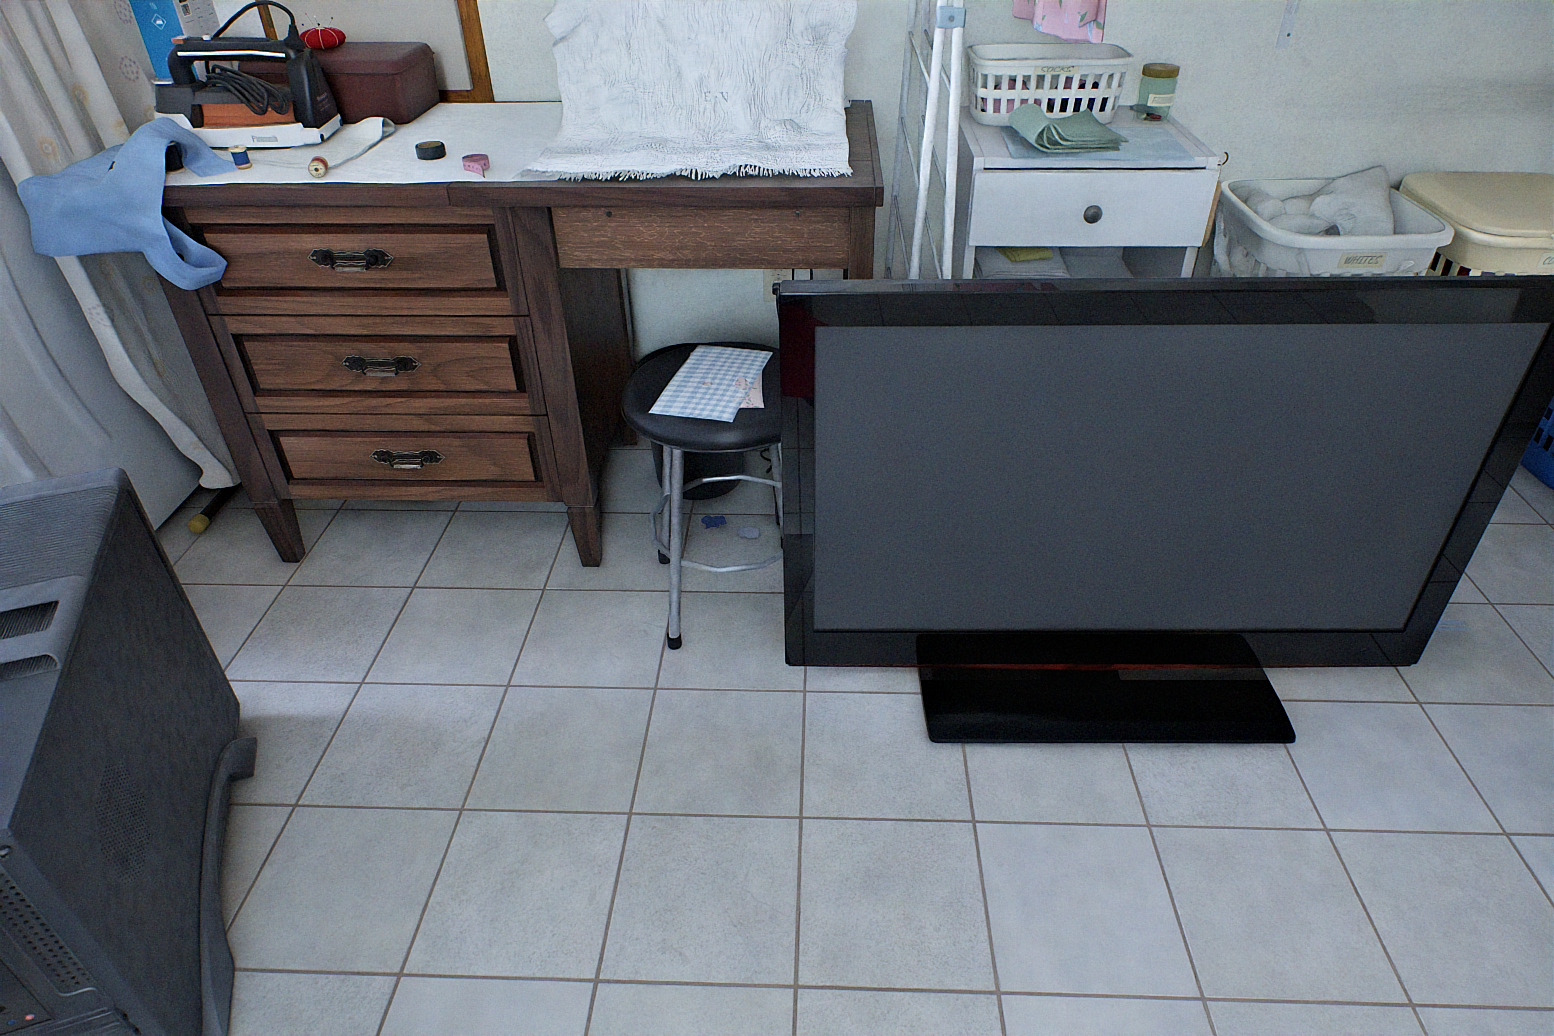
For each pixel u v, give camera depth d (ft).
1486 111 6.296
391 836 4.579
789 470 4.472
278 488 5.911
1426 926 4.151
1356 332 4.062
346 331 5.275
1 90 4.932
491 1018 3.876
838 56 5.239
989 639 5.075
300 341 5.329
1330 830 4.553
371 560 6.301
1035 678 5.279
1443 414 4.285
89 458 5.874
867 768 4.876
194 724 4.429
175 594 4.558
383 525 6.614
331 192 4.757
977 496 4.572
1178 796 4.715
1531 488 6.817
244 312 5.231
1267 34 6.081
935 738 4.954
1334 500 4.561
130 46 5.836
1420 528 4.651
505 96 6.464
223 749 4.739
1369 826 4.563
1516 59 6.112
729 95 5.216
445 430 5.623
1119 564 4.801
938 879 4.361
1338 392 4.228
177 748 4.168
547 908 4.266
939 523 4.667
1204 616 4.994
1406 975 3.978
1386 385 4.205
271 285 5.135
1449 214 5.813
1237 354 4.127
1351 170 6.543
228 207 4.894
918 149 6.459
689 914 4.236
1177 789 4.748
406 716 5.194
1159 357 4.140
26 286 5.396
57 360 5.620
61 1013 3.247
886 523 4.671
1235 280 4.030
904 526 4.680
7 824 2.799
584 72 5.254
